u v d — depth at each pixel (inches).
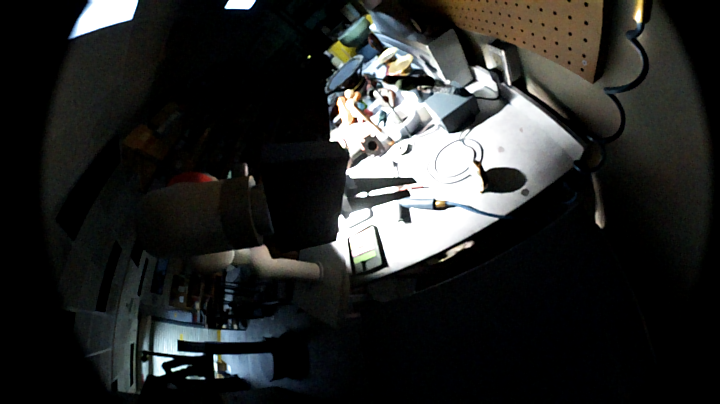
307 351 60.75
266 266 22.19
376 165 25.47
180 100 48.89
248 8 85.63
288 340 70.55
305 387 52.04
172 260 148.55
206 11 46.49
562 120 11.08
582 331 5.26
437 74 20.92
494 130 16.33
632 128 4.38
